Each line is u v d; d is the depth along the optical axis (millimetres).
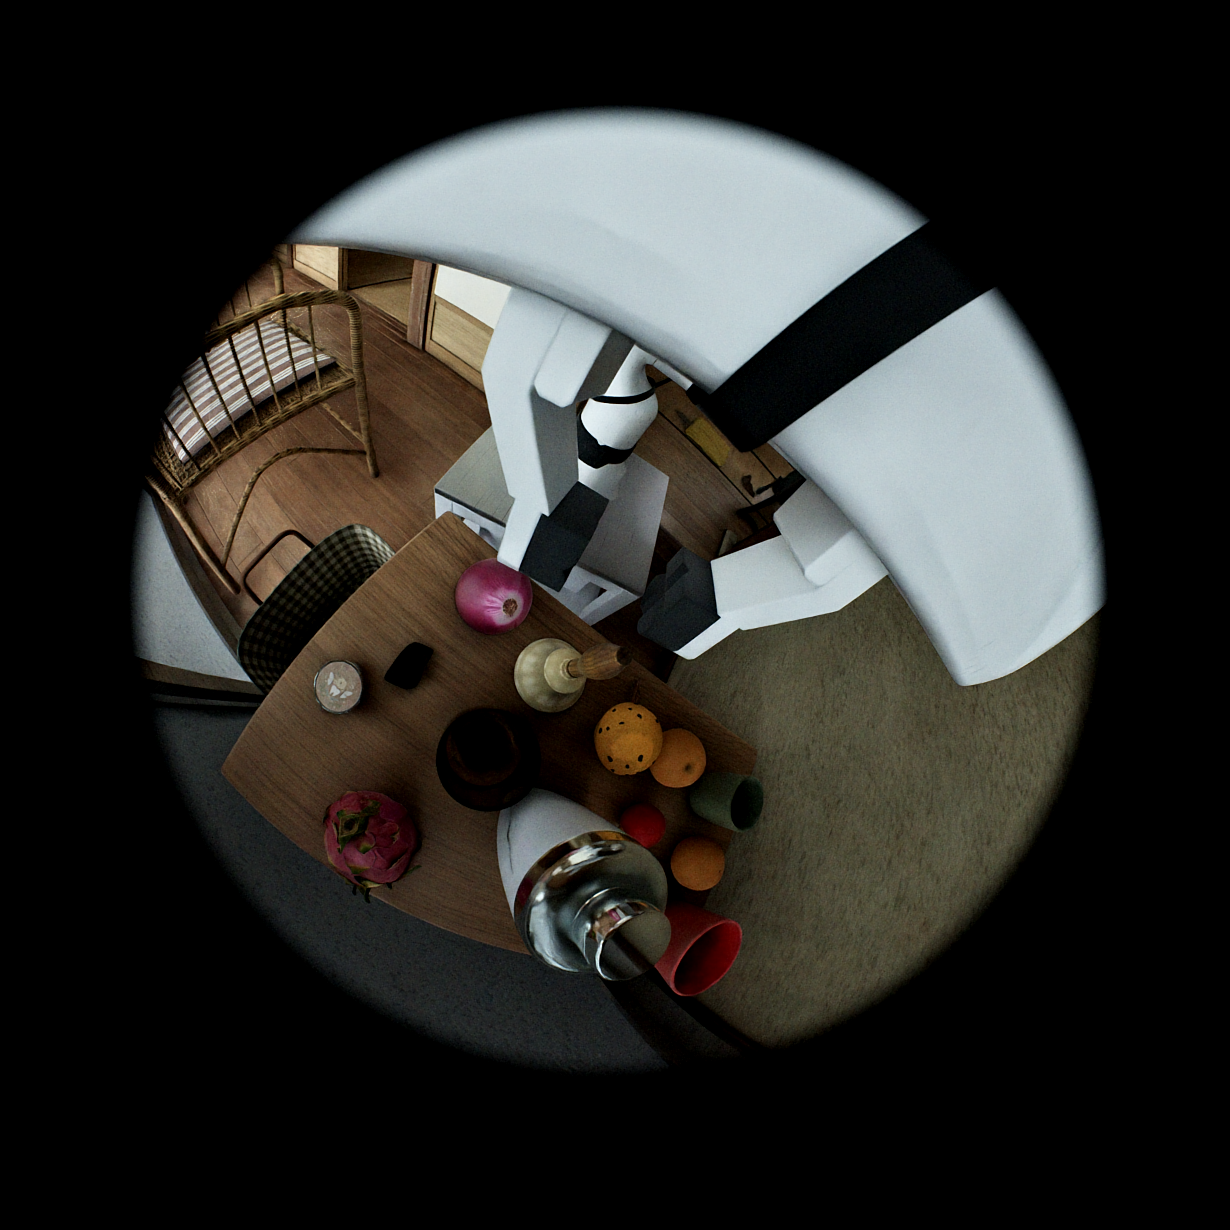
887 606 430
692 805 314
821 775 351
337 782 162
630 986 237
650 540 617
